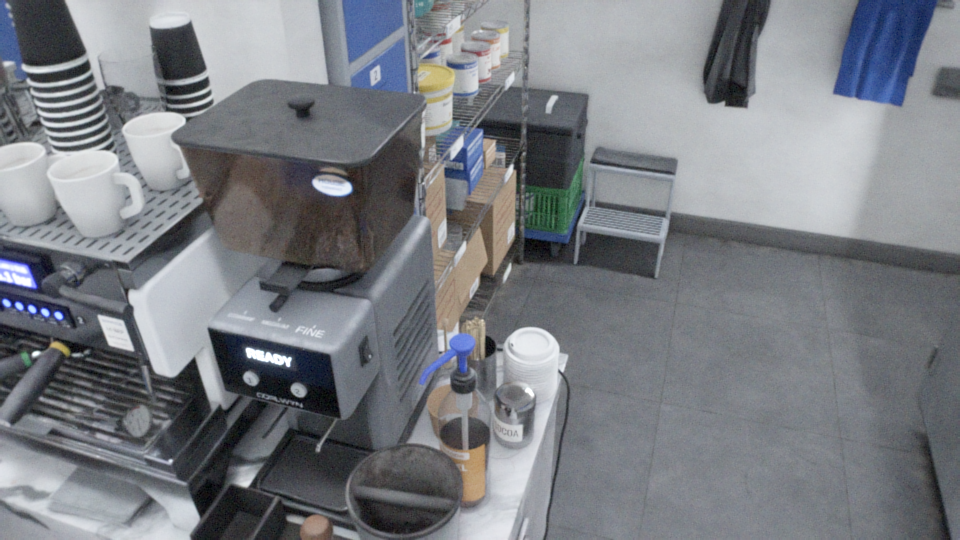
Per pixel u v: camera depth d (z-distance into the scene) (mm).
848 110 2896
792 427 2402
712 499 2169
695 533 2071
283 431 1207
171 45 1043
